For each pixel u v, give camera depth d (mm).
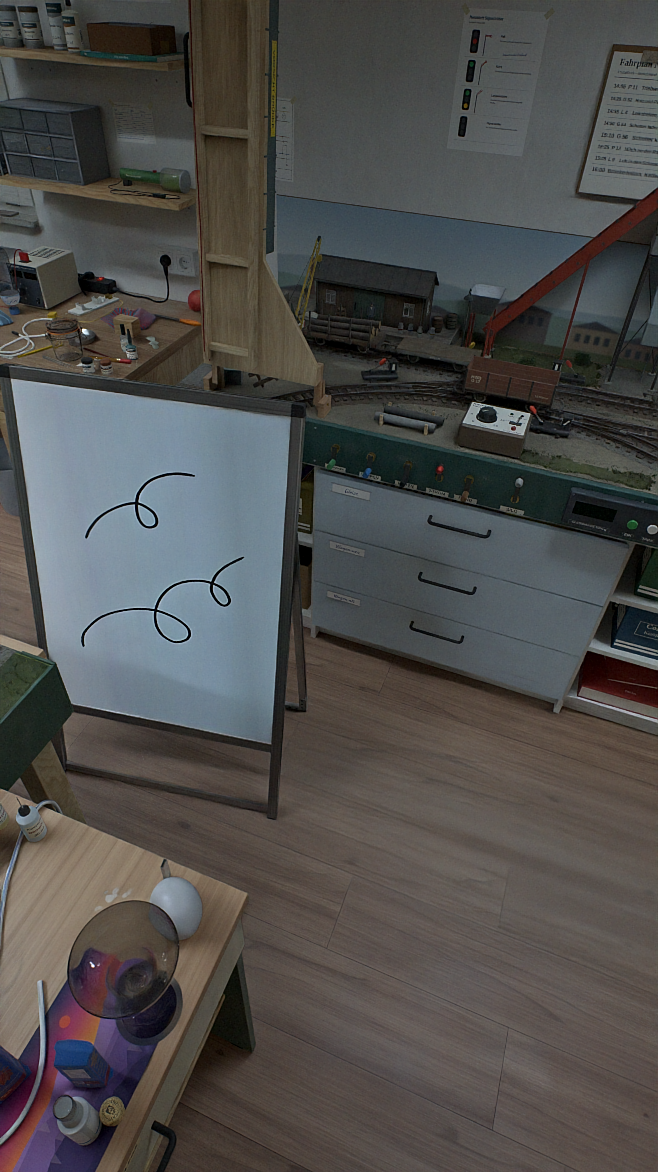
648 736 2057
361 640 2289
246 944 1579
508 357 2064
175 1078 815
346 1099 1368
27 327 2235
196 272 2334
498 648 2001
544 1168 1298
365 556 1964
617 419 1792
